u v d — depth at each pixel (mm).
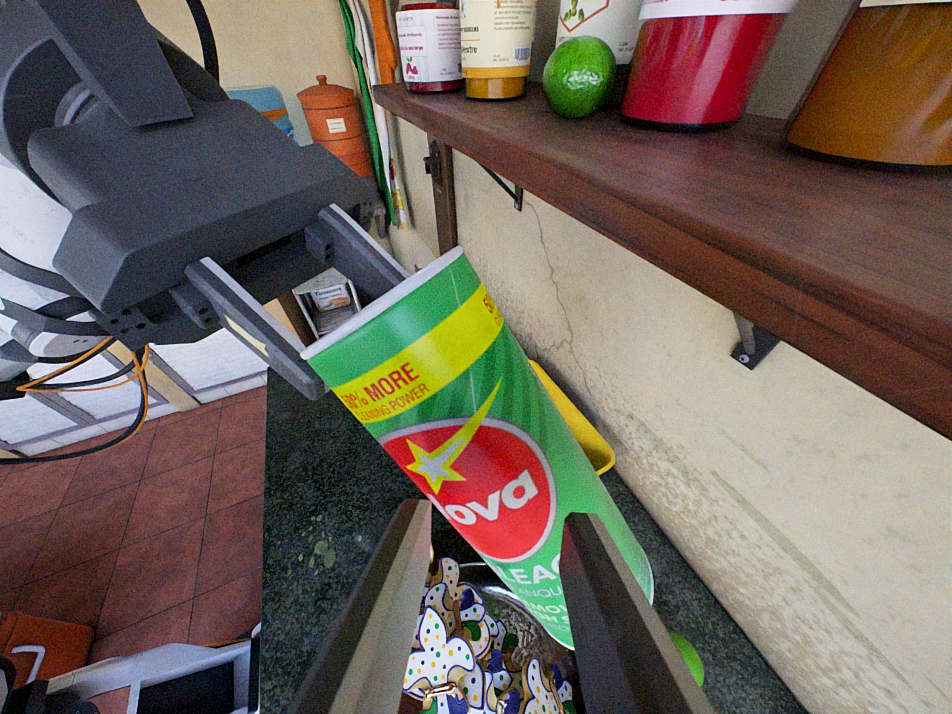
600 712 54
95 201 101
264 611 414
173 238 102
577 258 462
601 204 139
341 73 1557
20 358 298
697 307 318
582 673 64
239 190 118
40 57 104
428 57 333
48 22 96
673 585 422
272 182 125
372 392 90
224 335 1595
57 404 1482
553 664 355
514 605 410
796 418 268
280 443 589
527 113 255
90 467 1555
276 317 1642
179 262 108
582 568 68
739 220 103
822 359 85
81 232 95
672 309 345
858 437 234
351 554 458
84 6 98
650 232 121
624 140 183
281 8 1348
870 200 112
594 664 58
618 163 151
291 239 150
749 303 98
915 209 106
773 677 359
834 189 120
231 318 114
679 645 349
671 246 115
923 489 211
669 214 112
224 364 1701
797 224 100
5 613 898
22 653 898
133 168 110
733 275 99
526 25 272
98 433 1677
